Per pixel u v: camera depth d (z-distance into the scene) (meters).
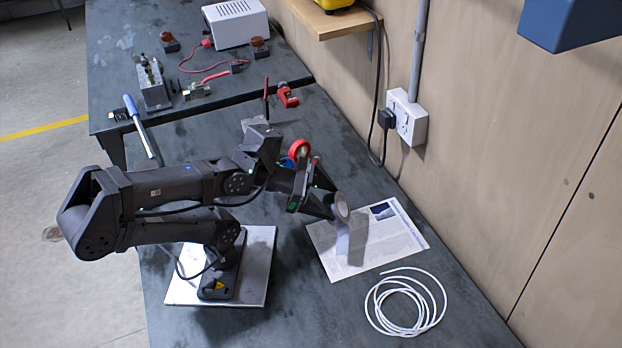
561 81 0.557
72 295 1.965
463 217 0.884
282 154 1.216
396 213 1.037
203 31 1.611
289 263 0.952
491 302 0.881
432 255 0.947
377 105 1.112
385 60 0.996
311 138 1.260
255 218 1.051
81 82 3.327
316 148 1.227
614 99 0.496
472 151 0.786
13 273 2.071
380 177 1.129
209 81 1.519
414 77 0.875
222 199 1.103
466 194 0.848
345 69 1.244
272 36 1.740
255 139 0.818
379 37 0.939
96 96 1.489
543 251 0.690
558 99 0.570
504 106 0.671
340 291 0.895
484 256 0.854
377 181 1.119
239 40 1.664
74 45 3.792
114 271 2.048
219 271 0.923
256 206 1.079
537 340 0.773
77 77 3.385
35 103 3.148
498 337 0.807
